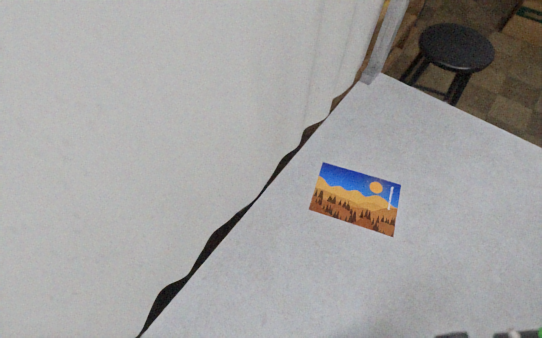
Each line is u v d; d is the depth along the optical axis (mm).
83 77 249
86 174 294
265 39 428
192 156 458
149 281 580
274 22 426
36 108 225
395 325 617
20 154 234
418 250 695
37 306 332
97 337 479
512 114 1947
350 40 762
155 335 610
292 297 645
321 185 782
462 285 655
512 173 798
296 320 622
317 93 775
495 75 2132
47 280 336
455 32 1380
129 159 342
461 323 618
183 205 516
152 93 328
